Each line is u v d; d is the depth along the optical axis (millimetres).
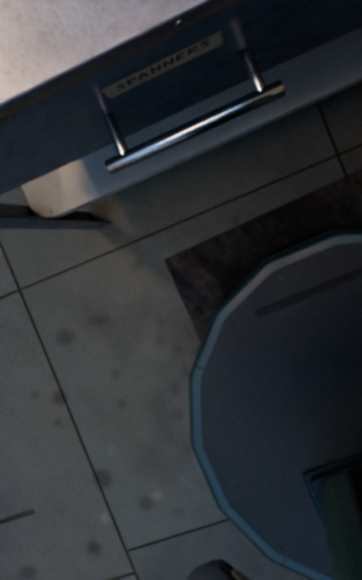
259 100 371
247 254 1047
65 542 1169
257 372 818
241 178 1039
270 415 821
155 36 282
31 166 441
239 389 825
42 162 442
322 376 802
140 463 1125
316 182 1016
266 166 1029
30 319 1137
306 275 793
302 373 807
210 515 1109
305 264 792
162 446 1114
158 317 1091
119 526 1145
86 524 1157
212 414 835
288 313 802
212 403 834
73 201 808
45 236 1115
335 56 729
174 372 1095
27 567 1190
